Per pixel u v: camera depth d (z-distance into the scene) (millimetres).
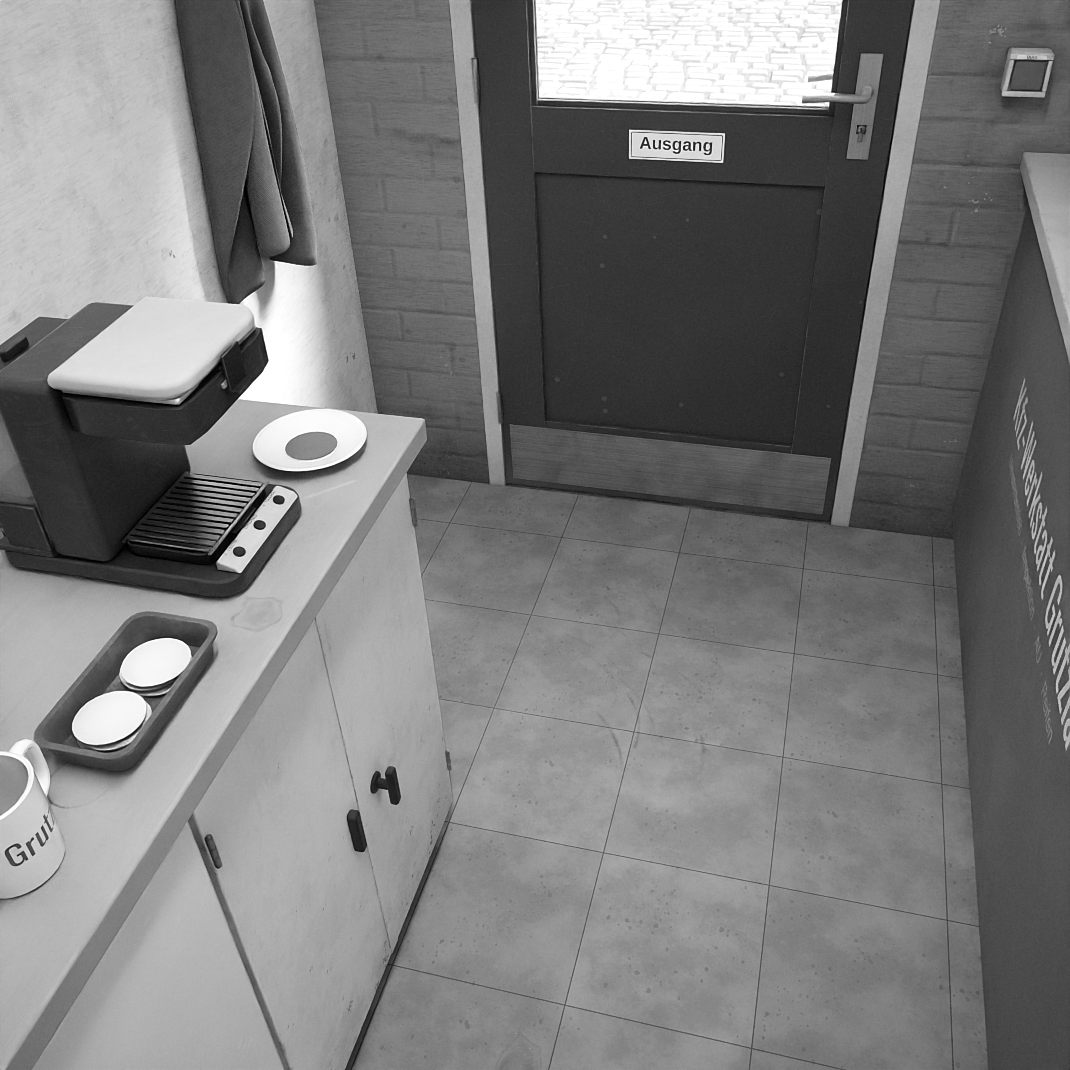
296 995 1383
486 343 2635
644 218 2354
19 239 1507
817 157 2170
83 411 1058
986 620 1977
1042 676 1519
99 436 1137
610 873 1921
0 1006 814
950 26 1965
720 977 1756
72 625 1158
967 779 2053
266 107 1959
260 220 1956
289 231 2124
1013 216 2137
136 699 1034
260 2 1878
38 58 1498
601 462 2768
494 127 2304
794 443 2587
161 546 1207
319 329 2456
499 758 2142
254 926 1237
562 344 2600
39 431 1085
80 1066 895
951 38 1976
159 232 1821
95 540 1167
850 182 2183
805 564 2580
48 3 1503
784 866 1917
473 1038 1693
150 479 1236
